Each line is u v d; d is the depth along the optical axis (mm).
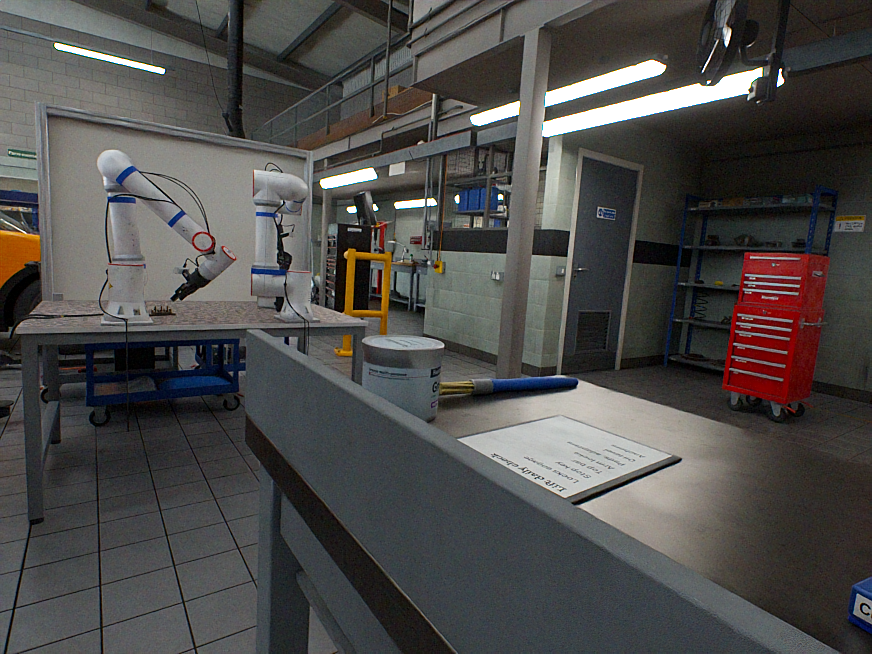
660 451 541
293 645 582
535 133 3043
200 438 2629
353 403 341
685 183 5413
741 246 5001
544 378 788
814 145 4716
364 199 6900
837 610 301
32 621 1320
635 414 684
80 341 1752
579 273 4629
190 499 1999
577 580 184
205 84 11586
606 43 3109
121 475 2162
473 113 4364
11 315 4279
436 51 3857
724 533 382
